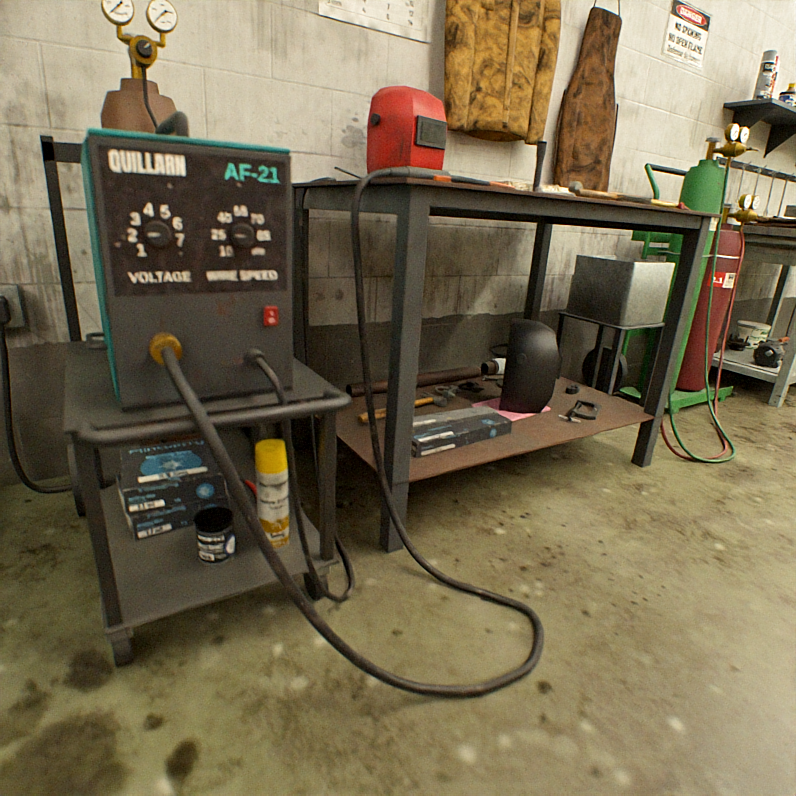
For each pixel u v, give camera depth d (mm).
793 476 1867
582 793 773
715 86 2568
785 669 1016
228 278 791
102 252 692
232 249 779
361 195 1082
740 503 1657
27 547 1241
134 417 763
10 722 818
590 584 1243
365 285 1902
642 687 965
